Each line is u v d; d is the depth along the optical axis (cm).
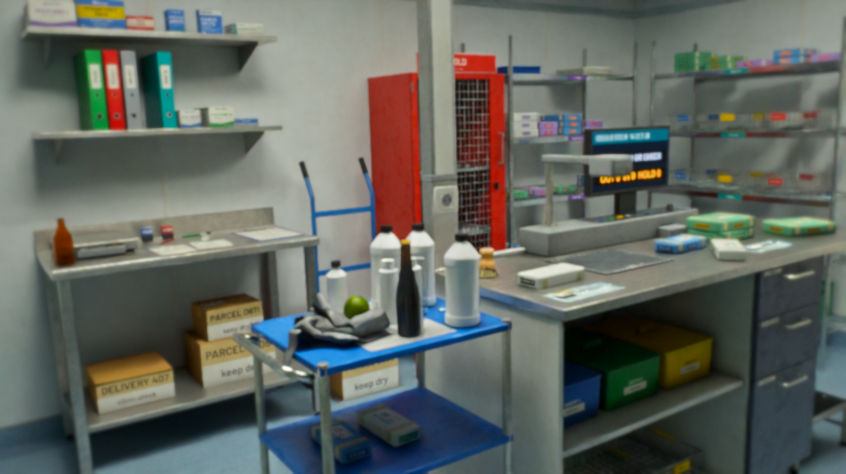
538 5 439.7
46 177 298.9
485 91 371.1
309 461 173.5
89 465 272.5
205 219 337.7
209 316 307.7
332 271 190.8
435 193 214.5
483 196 378.9
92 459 293.0
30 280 300.4
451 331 173.4
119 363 304.2
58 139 285.2
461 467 219.0
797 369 241.4
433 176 214.0
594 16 469.3
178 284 336.0
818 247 237.8
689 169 453.5
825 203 354.7
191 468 282.9
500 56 428.7
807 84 398.4
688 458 235.3
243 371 317.3
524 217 456.3
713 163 453.5
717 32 440.4
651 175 273.9
